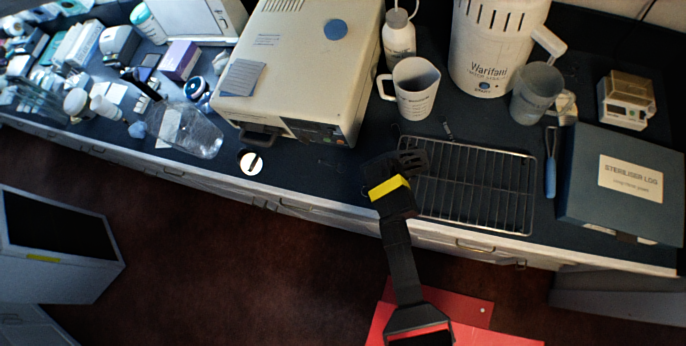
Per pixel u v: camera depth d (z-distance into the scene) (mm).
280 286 1623
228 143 945
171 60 1040
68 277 1494
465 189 759
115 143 1066
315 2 845
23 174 2477
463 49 702
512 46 615
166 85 1101
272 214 1768
